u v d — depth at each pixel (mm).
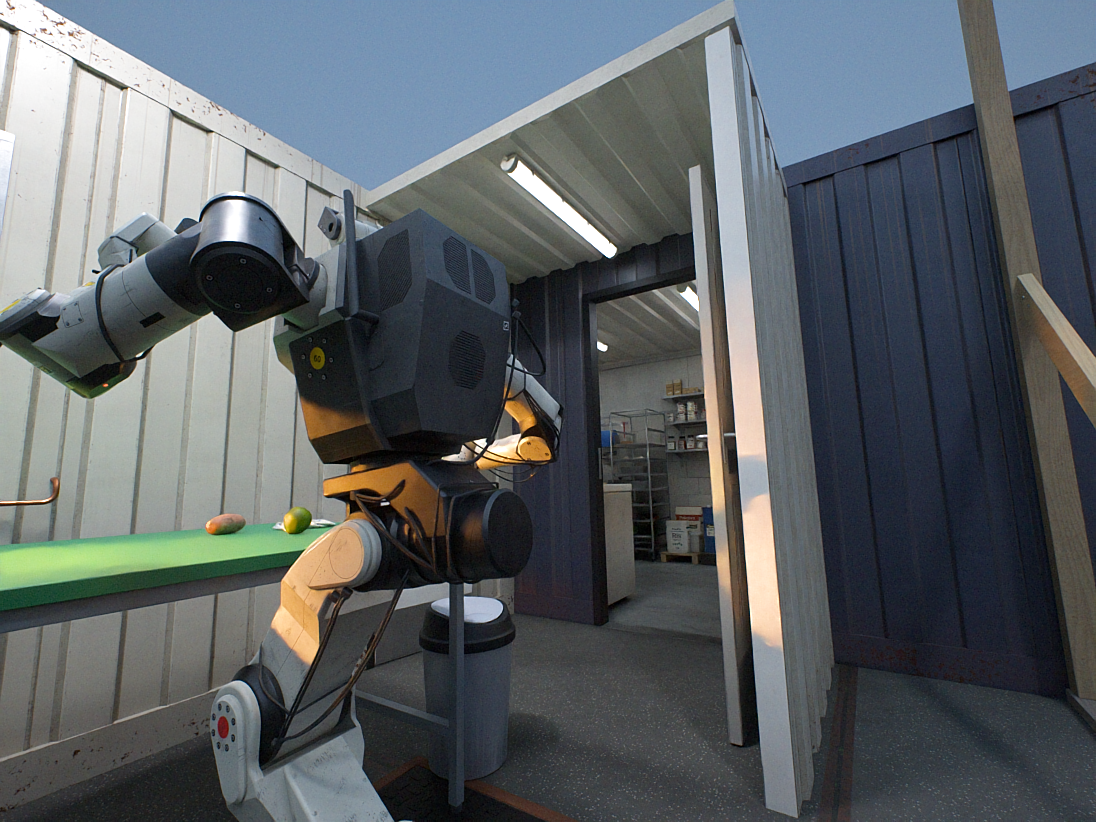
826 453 2431
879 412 2328
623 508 3637
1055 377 1931
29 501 1451
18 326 558
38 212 1554
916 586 2187
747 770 1485
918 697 1942
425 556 623
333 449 684
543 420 1009
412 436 660
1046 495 1910
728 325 1504
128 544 1194
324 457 698
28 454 1495
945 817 1262
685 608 3359
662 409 6048
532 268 3385
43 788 1439
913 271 2322
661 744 1642
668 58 1749
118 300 567
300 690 665
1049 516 1899
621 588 3479
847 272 2464
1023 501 2036
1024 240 2024
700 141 2183
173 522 1789
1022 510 2035
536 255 3241
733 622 1660
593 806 1337
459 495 609
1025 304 1965
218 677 1861
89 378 612
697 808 1319
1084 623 1819
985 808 1292
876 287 2388
